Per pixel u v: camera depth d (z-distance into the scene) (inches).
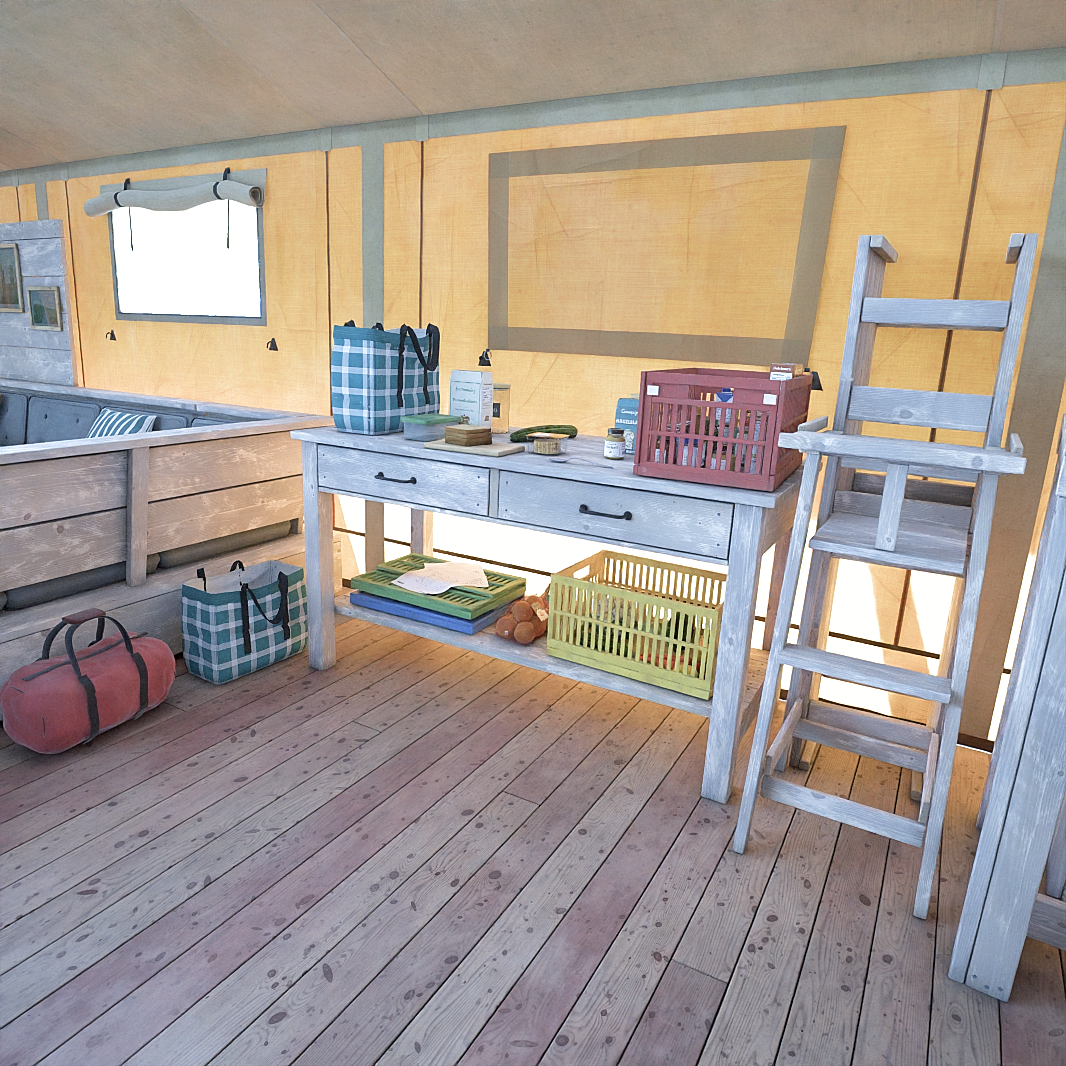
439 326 120.24
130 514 99.85
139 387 160.83
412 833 73.77
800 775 86.66
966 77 80.50
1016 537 86.94
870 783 85.53
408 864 69.44
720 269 96.87
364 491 96.73
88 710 83.72
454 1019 53.74
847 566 97.13
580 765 86.86
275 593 106.18
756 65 88.25
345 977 56.83
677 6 81.38
